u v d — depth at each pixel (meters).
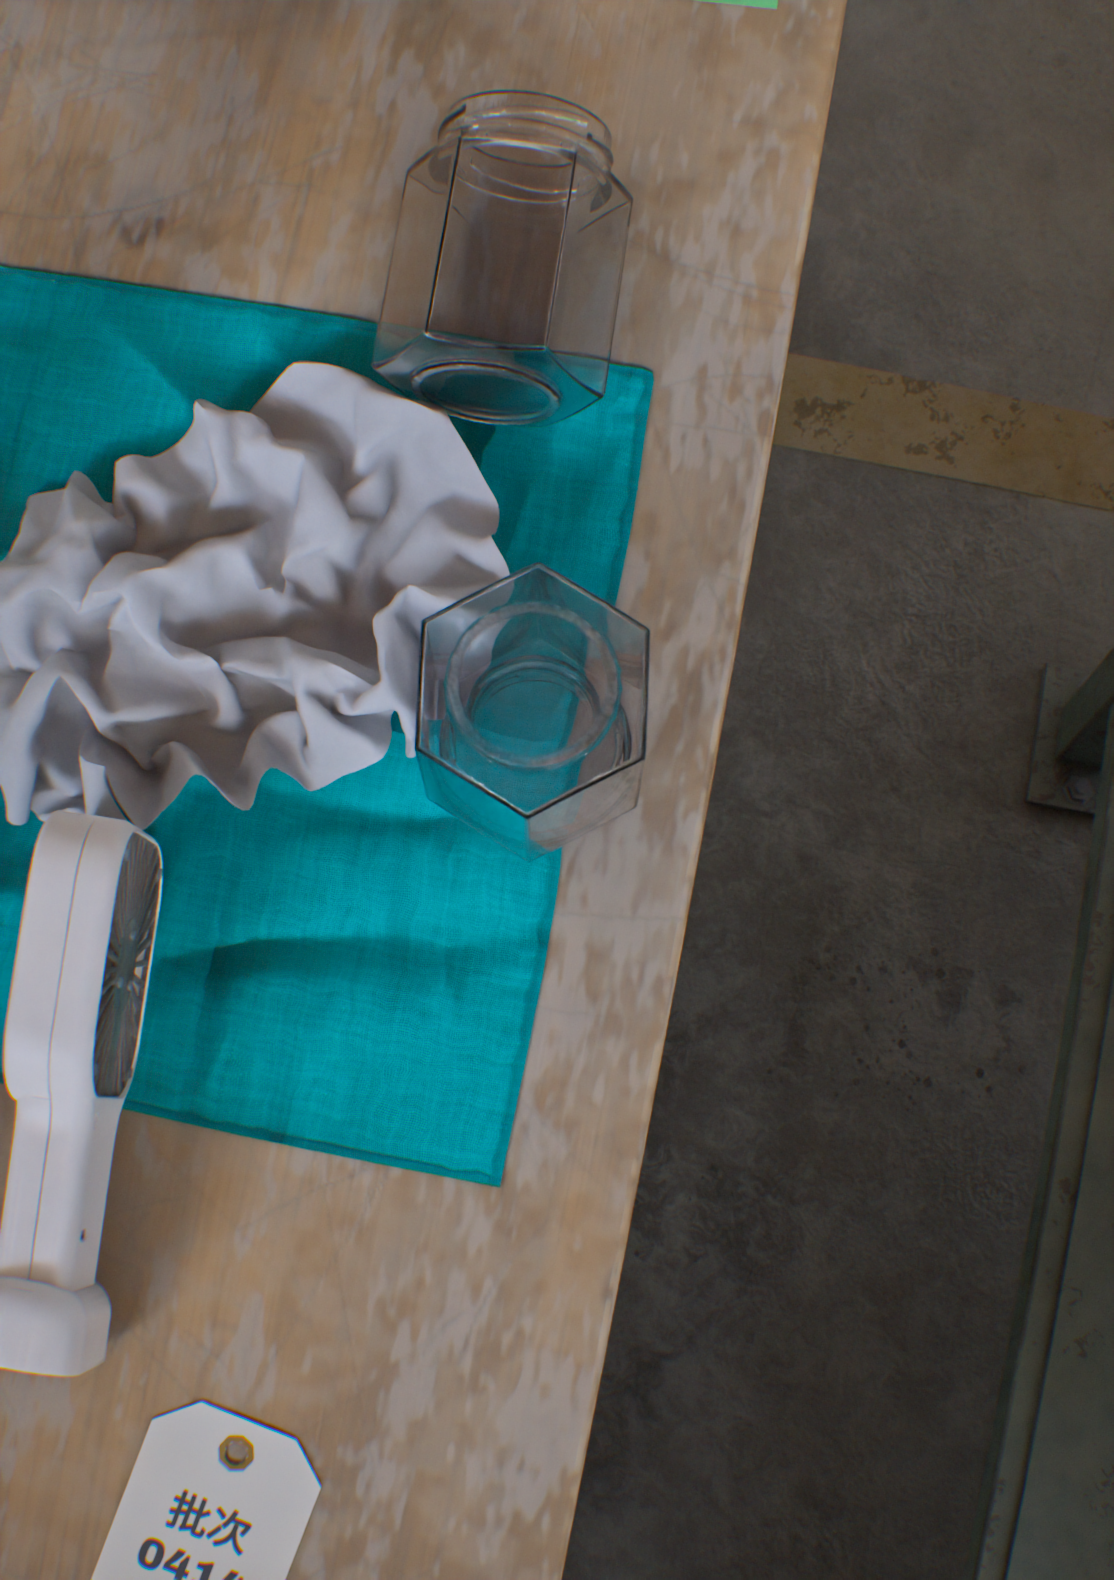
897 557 1.756
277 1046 0.835
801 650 1.742
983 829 1.717
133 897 0.793
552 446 0.878
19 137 0.904
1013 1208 1.663
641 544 0.872
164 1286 0.819
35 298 0.889
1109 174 1.819
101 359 0.885
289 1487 0.805
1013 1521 1.409
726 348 0.887
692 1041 1.686
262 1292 0.819
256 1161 0.828
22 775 0.824
